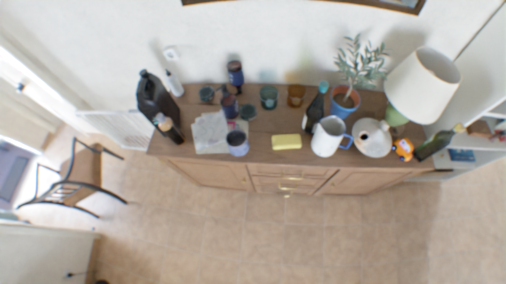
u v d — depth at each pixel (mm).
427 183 1453
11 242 696
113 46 827
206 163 949
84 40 774
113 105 1361
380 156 714
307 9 630
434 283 1043
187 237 1447
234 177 1124
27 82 1081
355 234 1349
